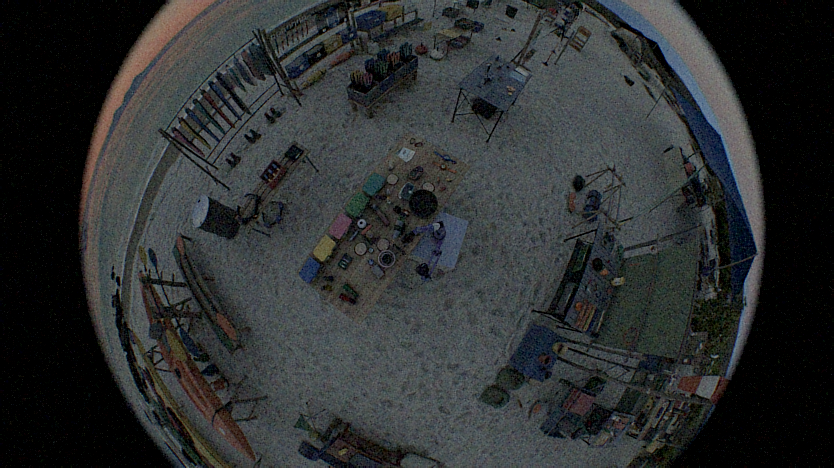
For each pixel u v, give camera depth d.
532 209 2.798
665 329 0.902
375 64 2.449
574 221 2.803
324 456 1.598
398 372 2.216
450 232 2.014
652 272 1.435
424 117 3.069
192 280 1.950
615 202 2.969
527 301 2.493
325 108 3.058
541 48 4.138
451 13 4.052
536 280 2.564
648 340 1.051
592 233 2.779
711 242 3.218
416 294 2.459
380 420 2.017
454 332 2.371
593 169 3.092
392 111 3.074
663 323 0.965
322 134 2.922
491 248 2.635
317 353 2.201
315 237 2.549
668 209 3.151
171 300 2.021
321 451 1.619
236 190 2.639
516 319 2.433
